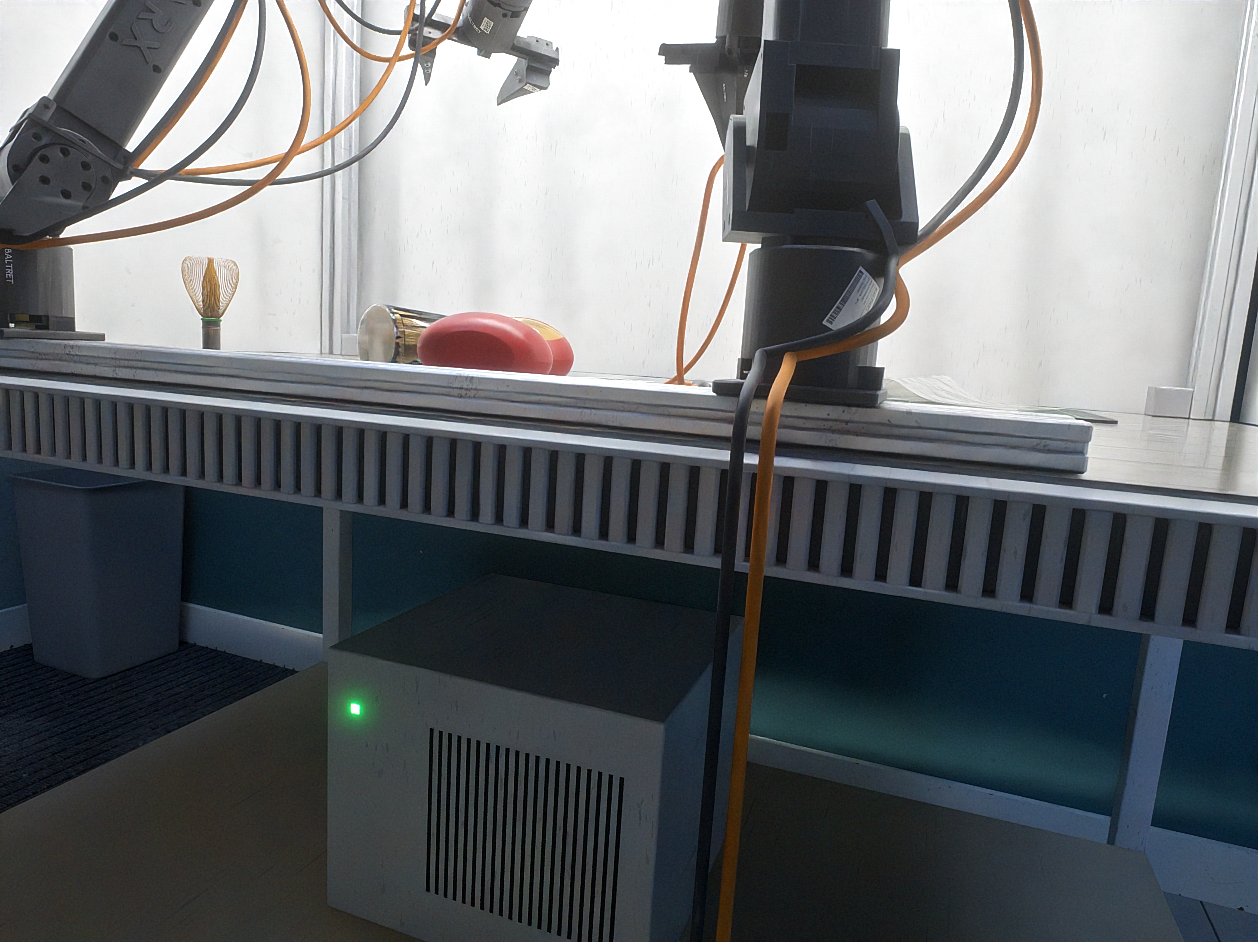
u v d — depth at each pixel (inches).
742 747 11.55
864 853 38.19
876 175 13.79
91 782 39.86
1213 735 49.50
